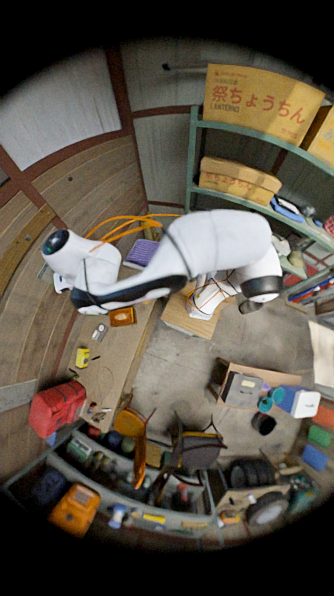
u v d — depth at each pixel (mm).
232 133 402
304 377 1174
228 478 612
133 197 974
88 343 837
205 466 586
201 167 485
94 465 527
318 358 1237
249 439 949
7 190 168
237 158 551
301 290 1497
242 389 841
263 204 541
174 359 1485
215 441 715
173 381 1381
